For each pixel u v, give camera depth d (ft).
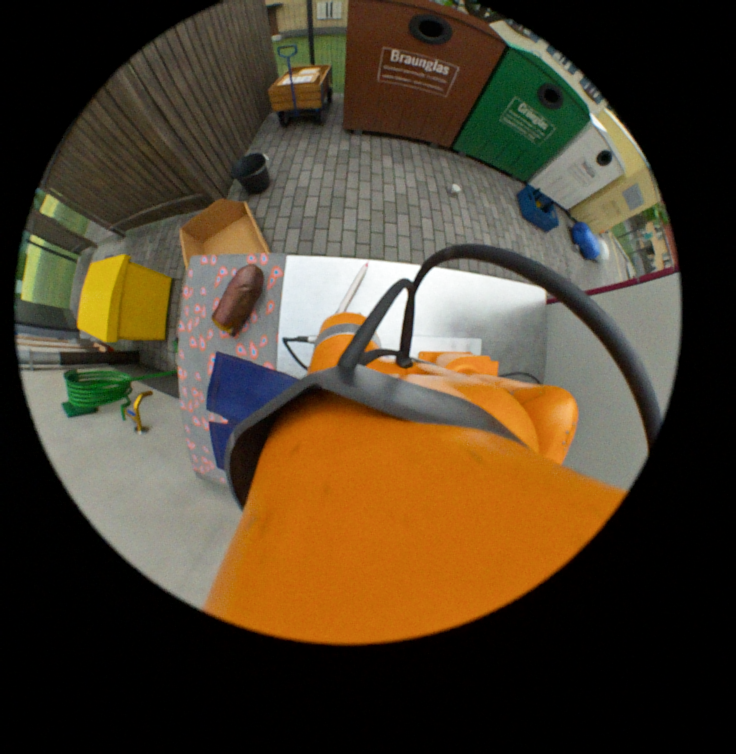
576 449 0.652
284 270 1.254
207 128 2.405
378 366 0.492
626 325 0.440
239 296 1.049
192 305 1.198
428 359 1.164
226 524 0.695
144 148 1.466
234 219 4.191
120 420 1.193
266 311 1.218
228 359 1.157
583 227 4.088
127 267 2.387
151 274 3.170
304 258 1.272
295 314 1.227
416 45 1.381
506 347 1.259
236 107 2.916
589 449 0.496
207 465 1.044
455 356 0.996
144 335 3.027
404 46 1.489
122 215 3.044
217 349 1.173
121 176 1.722
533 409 0.377
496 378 0.667
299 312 1.229
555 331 1.328
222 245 4.191
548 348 1.403
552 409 0.321
